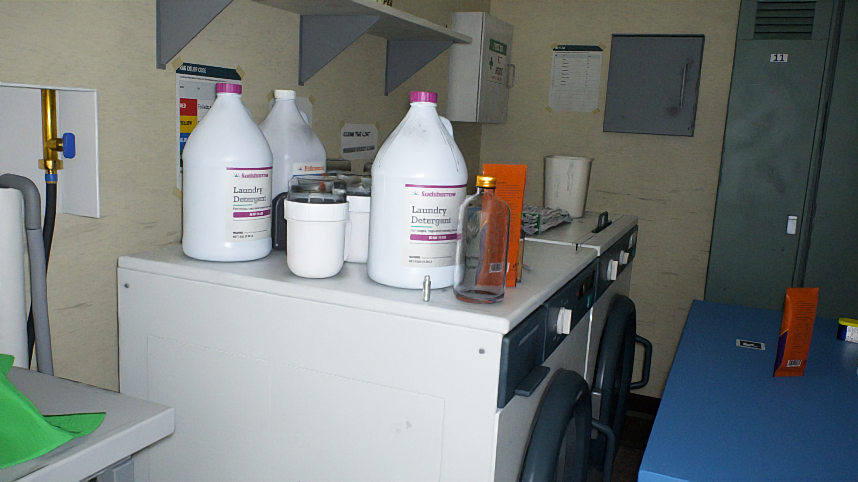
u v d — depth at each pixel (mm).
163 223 1509
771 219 2463
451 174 1084
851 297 2400
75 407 826
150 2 1406
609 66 2964
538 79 3170
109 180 1365
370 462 1082
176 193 1532
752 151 2457
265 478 1167
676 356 1631
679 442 1177
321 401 1102
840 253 2395
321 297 1078
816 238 2417
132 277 1224
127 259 1225
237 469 1188
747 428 1249
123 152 1388
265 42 1754
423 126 1093
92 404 837
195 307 1178
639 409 3190
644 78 2917
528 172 3245
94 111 1209
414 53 2315
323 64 1876
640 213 3076
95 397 857
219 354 1169
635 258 3111
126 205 1411
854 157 2341
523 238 1180
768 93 2414
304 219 1106
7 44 1146
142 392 1252
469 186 3240
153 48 1427
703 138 2937
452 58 2833
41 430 720
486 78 2858
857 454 1169
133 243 1439
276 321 1117
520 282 1198
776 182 2441
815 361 1651
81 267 1329
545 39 3134
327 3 1658
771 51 2393
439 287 1113
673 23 2922
